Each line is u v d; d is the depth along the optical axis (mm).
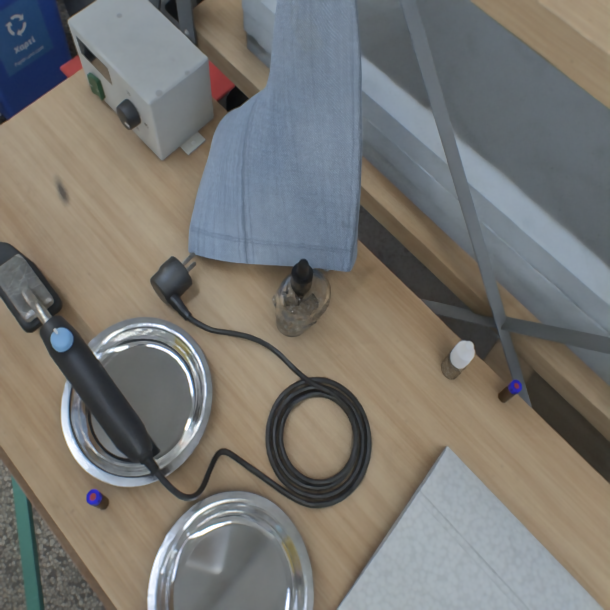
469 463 539
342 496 510
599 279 553
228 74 764
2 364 534
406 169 646
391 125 622
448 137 518
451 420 554
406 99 623
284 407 539
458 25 679
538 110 636
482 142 609
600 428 614
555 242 566
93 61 613
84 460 492
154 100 570
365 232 1009
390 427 546
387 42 656
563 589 485
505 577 480
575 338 553
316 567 490
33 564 1009
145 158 643
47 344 460
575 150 617
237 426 532
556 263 561
